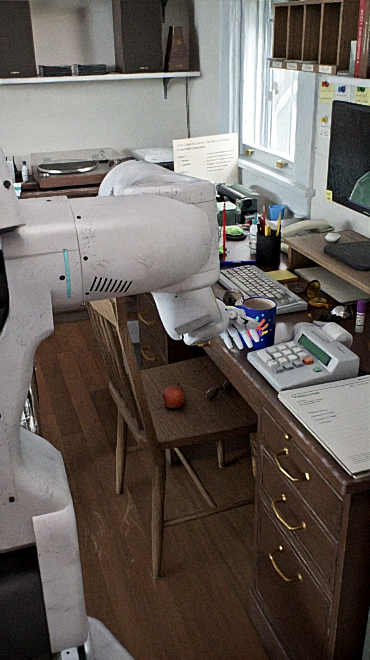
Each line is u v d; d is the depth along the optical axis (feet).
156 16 10.542
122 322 4.844
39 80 10.261
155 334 7.466
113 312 4.825
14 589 2.424
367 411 4.106
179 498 7.149
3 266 1.869
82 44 11.045
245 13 9.558
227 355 5.000
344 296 5.885
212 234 2.114
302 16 6.922
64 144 11.591
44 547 2.269
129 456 7.863
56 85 11.165
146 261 1.899
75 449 8.012
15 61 10.134
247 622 5.650
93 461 7.786
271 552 4.774
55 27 10.808
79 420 8.602
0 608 2.395
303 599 4.562
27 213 1.812
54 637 2.468
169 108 11.947
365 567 3.999
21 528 2.258
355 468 3.583
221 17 9.978
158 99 11.819
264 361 4.671
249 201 8.689
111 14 11.008
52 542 2.271
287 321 5.496
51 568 2.319
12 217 1.655
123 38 10.525
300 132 8.218
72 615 2.449
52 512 2.266
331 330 4.780
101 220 1.856
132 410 5.613
